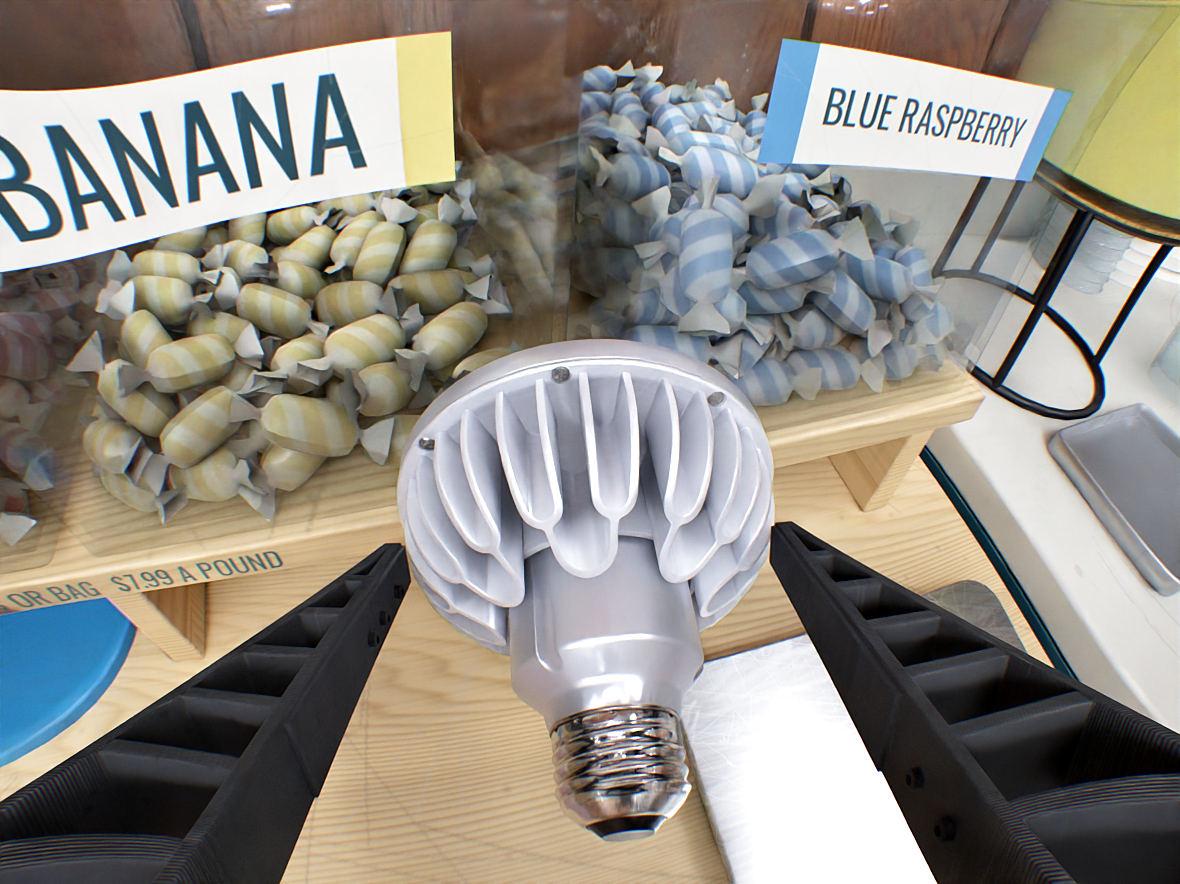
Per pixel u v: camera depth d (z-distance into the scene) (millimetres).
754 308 220
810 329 230
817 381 236
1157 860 51
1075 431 367
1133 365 451
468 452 124
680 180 266
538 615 123
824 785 227
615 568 124
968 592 292
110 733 66
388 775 235
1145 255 529
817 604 108
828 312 223
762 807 221
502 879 210
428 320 242
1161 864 51
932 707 70
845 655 94
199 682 81
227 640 265
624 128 263
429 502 132
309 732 80
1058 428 382
